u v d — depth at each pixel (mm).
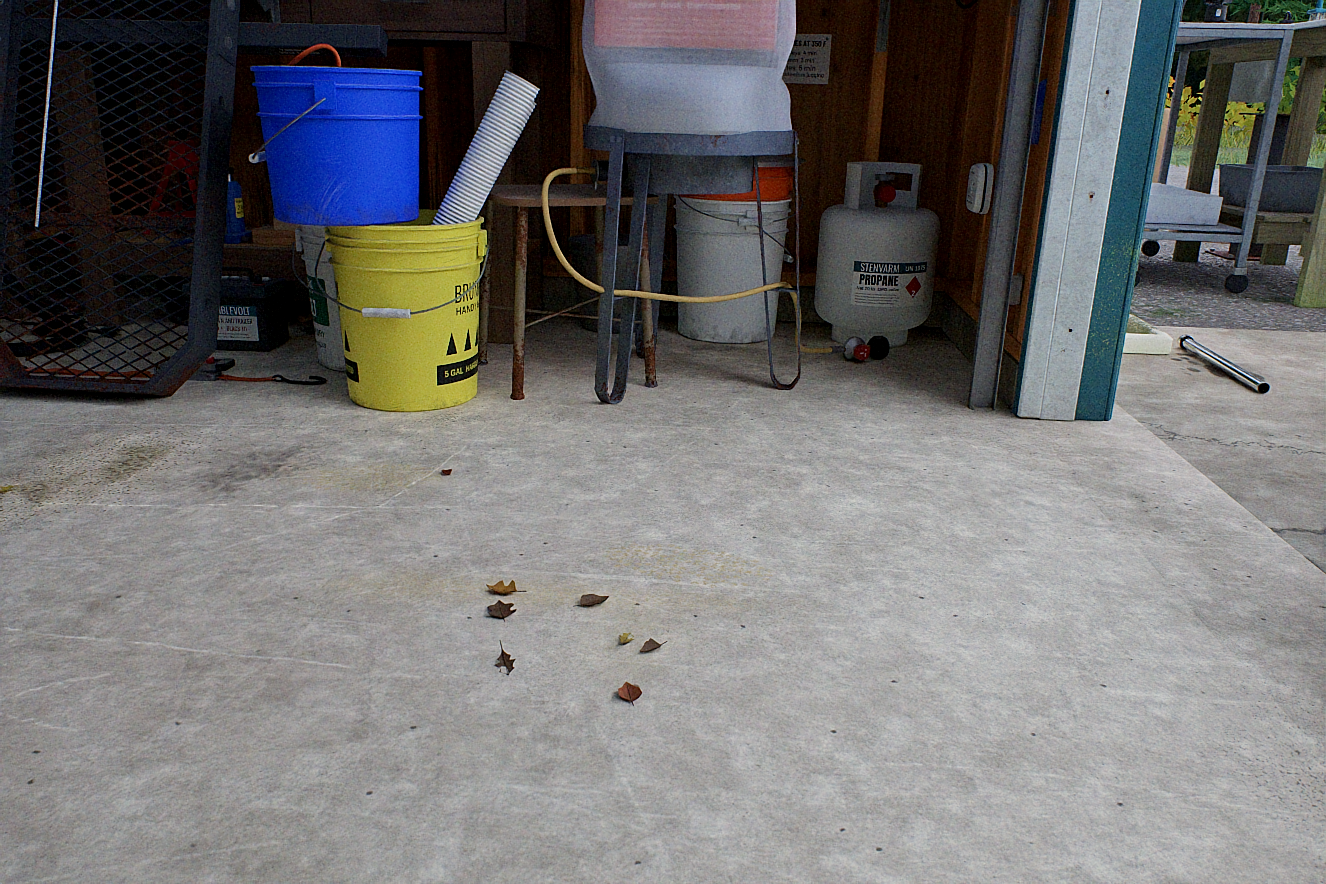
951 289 2789
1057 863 866
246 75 3001
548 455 1816
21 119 2956
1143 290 3638
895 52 2837
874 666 1162
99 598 1270
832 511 1599
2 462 1715
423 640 1192
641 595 1313
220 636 1189
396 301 1956
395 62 2955
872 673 1147
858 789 953
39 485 1618
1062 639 1231
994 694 1112
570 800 928
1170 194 3708
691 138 1940
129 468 1700
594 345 2627
